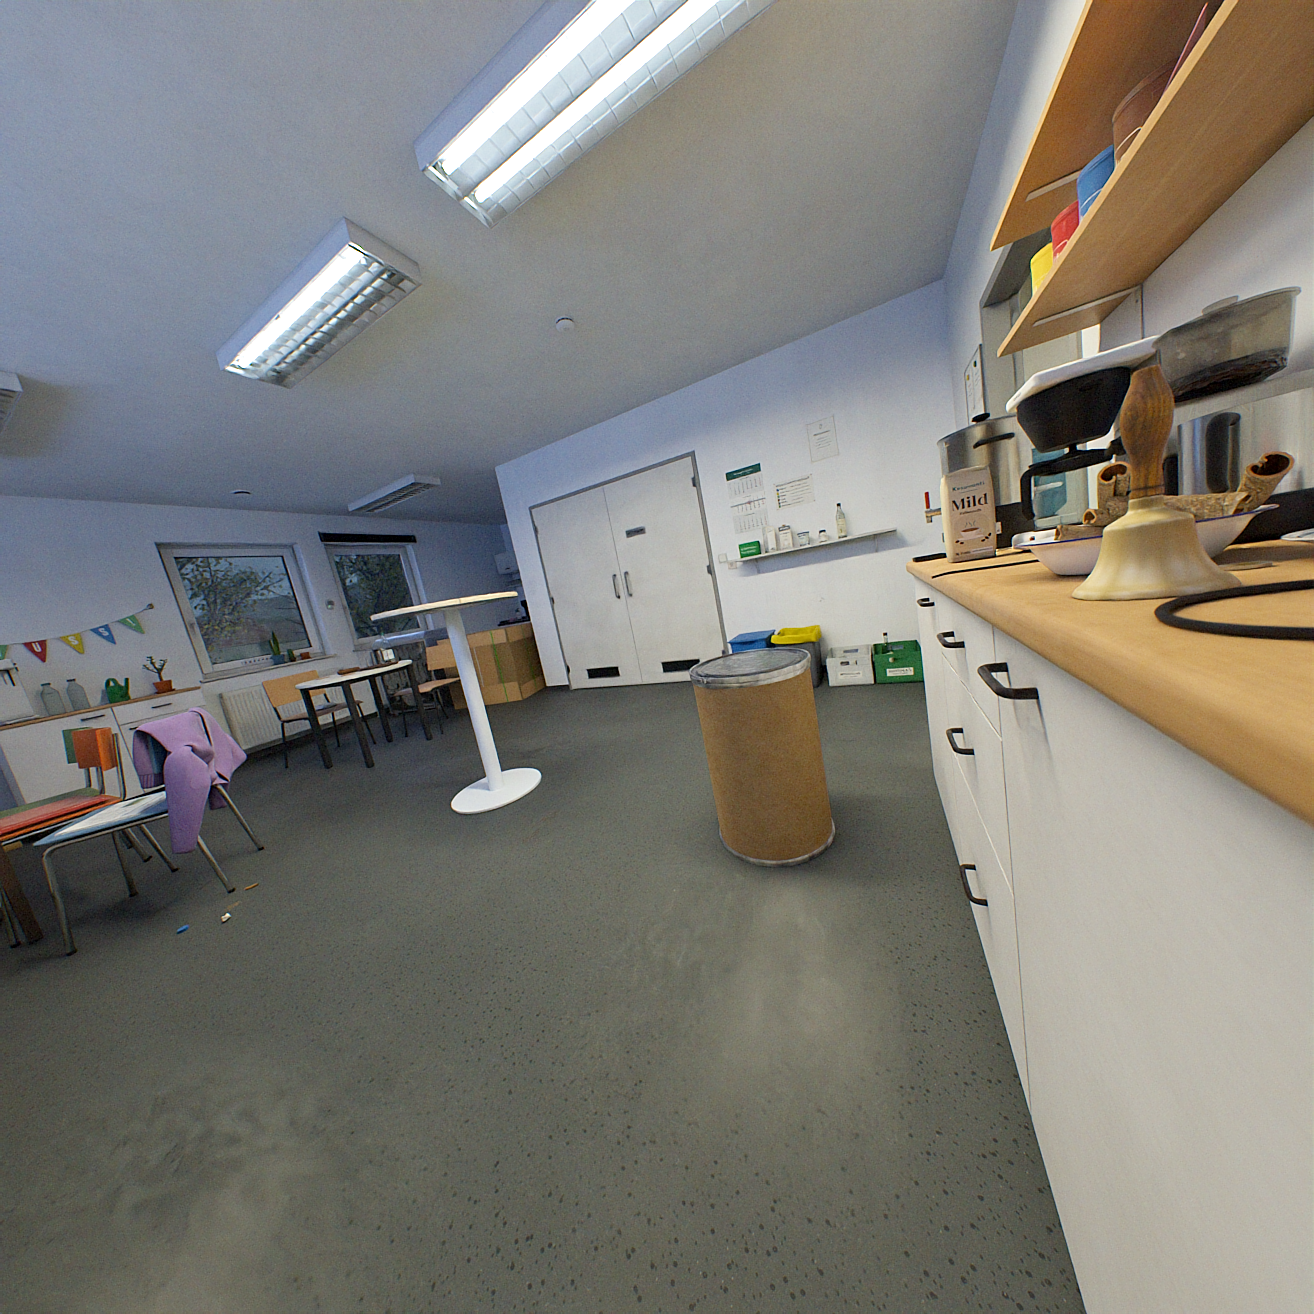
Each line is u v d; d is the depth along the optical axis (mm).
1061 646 271
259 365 2291
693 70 1350
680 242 2022
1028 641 330
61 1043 1193
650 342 2797
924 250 2400
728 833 1460
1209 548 380
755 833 1369
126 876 1935
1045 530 827
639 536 3991
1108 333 1073
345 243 1625
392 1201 728
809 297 2634
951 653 834
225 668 4272
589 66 1273
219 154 1337
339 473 3968
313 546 4963
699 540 3746
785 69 1394
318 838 2192
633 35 1183
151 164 1330
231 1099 951
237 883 1891
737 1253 603
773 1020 903
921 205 2072
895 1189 635
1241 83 504
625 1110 795
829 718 2517
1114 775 265
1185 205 702
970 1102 716
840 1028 864
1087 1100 378
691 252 2096
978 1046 791
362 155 1414
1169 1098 246
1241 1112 189
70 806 1907
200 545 4220
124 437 2757
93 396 2322
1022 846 491
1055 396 758
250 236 1612
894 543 3119
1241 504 381
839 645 3436
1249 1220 192
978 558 925
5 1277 724
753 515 3506
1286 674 147
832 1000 922
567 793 2172
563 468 4206
